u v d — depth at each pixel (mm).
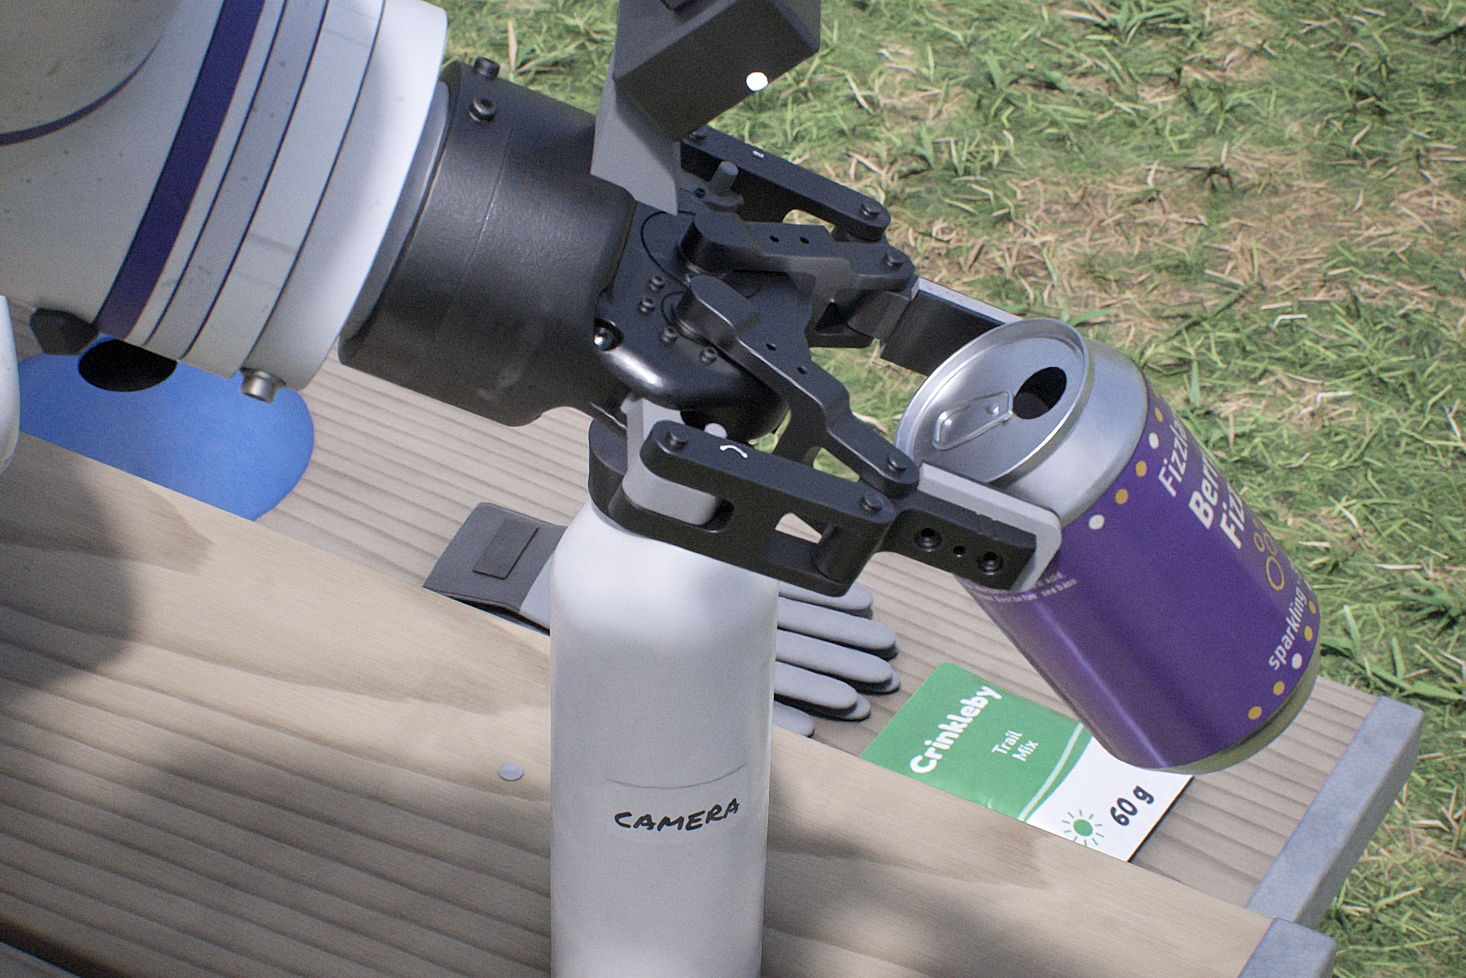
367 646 1440
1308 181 3030
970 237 2973
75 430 1949
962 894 1345
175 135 818
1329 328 2892
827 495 844
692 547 848
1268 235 2988
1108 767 1800
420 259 841
